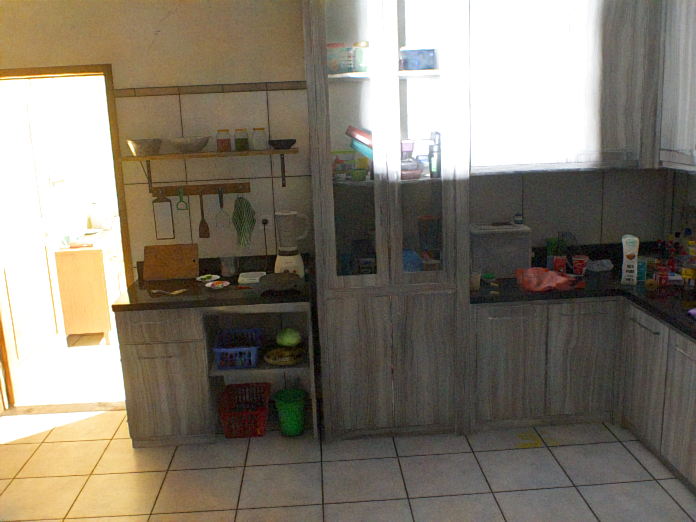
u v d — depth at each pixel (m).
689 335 3.004
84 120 6.514
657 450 3.387
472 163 3.755
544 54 3.650
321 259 3.548
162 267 4.056
